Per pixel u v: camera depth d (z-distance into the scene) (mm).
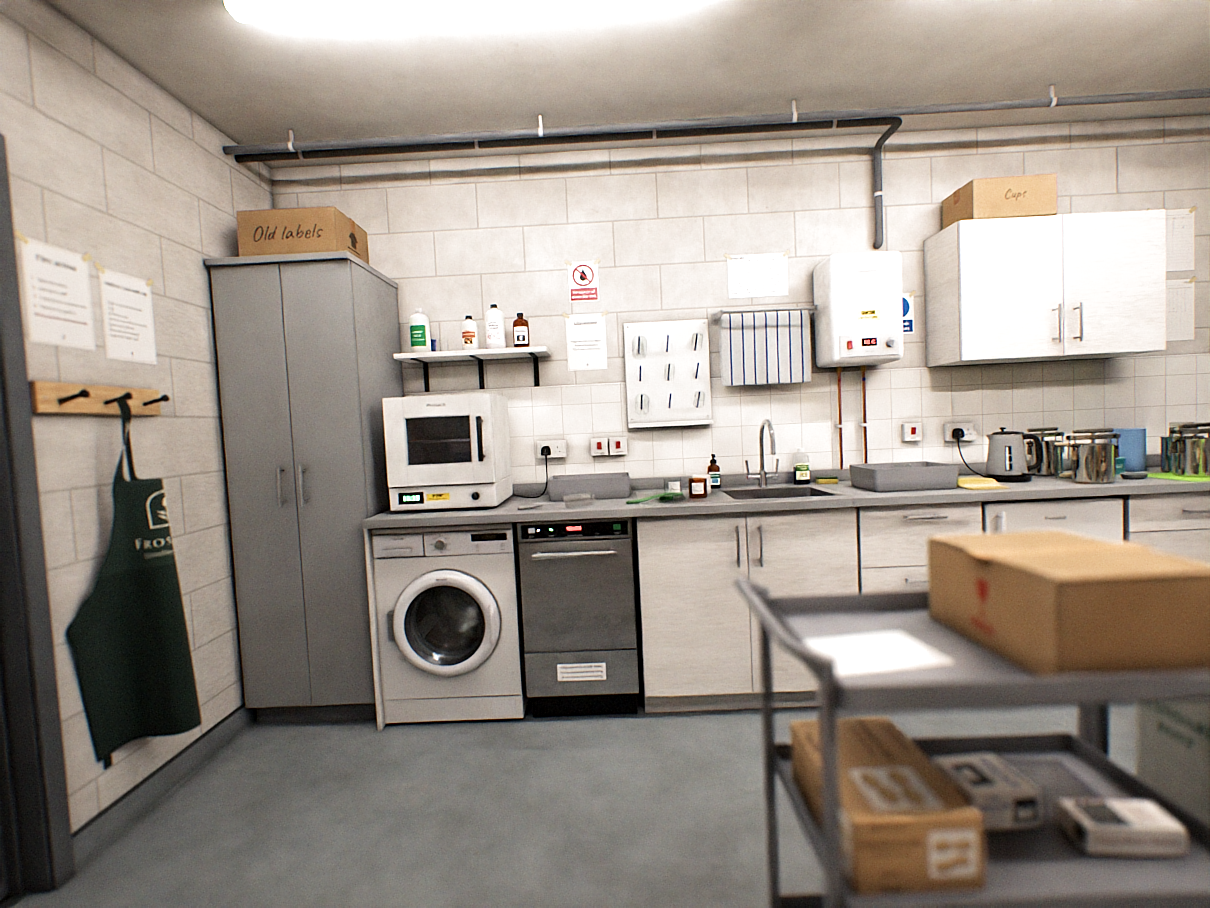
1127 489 2302
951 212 2751
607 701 2486
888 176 2863
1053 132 2839
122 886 1651
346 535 2447
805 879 1558
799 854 1648
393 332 2850
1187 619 855
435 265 2923
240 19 1773
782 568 2382
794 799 1088
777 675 2404
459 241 2915
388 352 2773
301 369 2416
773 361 2814
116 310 1957
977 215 2579
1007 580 953
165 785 2068
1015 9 2000
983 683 818
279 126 2522
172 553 1915
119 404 1867
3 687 1610
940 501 2318
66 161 1802
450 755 2236
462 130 2630
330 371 2415
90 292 1864
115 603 1855
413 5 1749
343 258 2380
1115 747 2081
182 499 2217
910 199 2867
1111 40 2199
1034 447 2742
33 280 1678
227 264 2385
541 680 2422
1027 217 2568
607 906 1502
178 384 2224
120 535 1858
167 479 2147
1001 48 2216
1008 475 2563
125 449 1916
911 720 2327
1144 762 1285
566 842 1740
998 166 2852
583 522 2381
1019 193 2565
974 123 2795
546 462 2905
